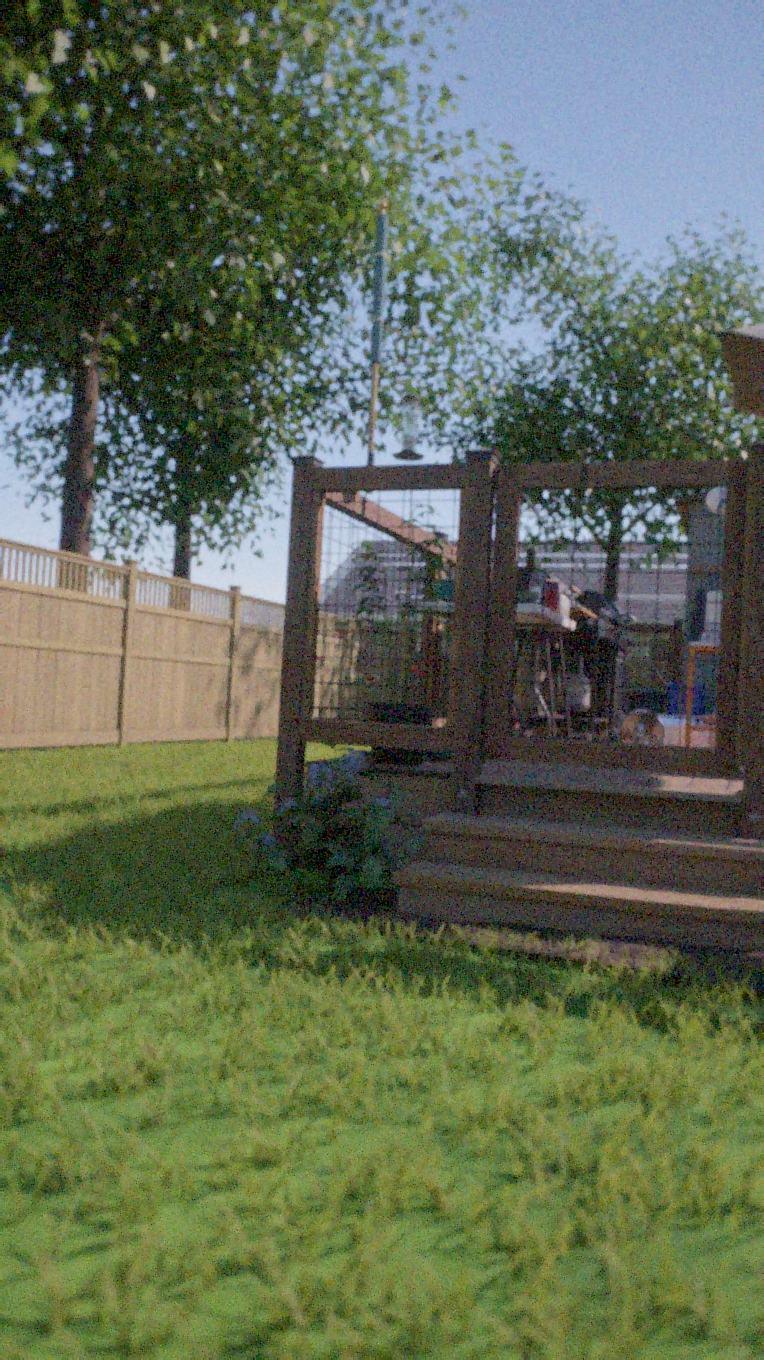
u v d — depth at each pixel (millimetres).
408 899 3238
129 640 10781
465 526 3793
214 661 12567
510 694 3790
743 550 3505
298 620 4011
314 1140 1489
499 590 3794
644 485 3627
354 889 3638
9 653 9102
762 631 3428
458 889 3168
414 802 3926
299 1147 1518
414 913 3230
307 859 3421
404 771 3940
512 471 3791
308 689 4005
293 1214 1319
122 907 3000
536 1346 1034
